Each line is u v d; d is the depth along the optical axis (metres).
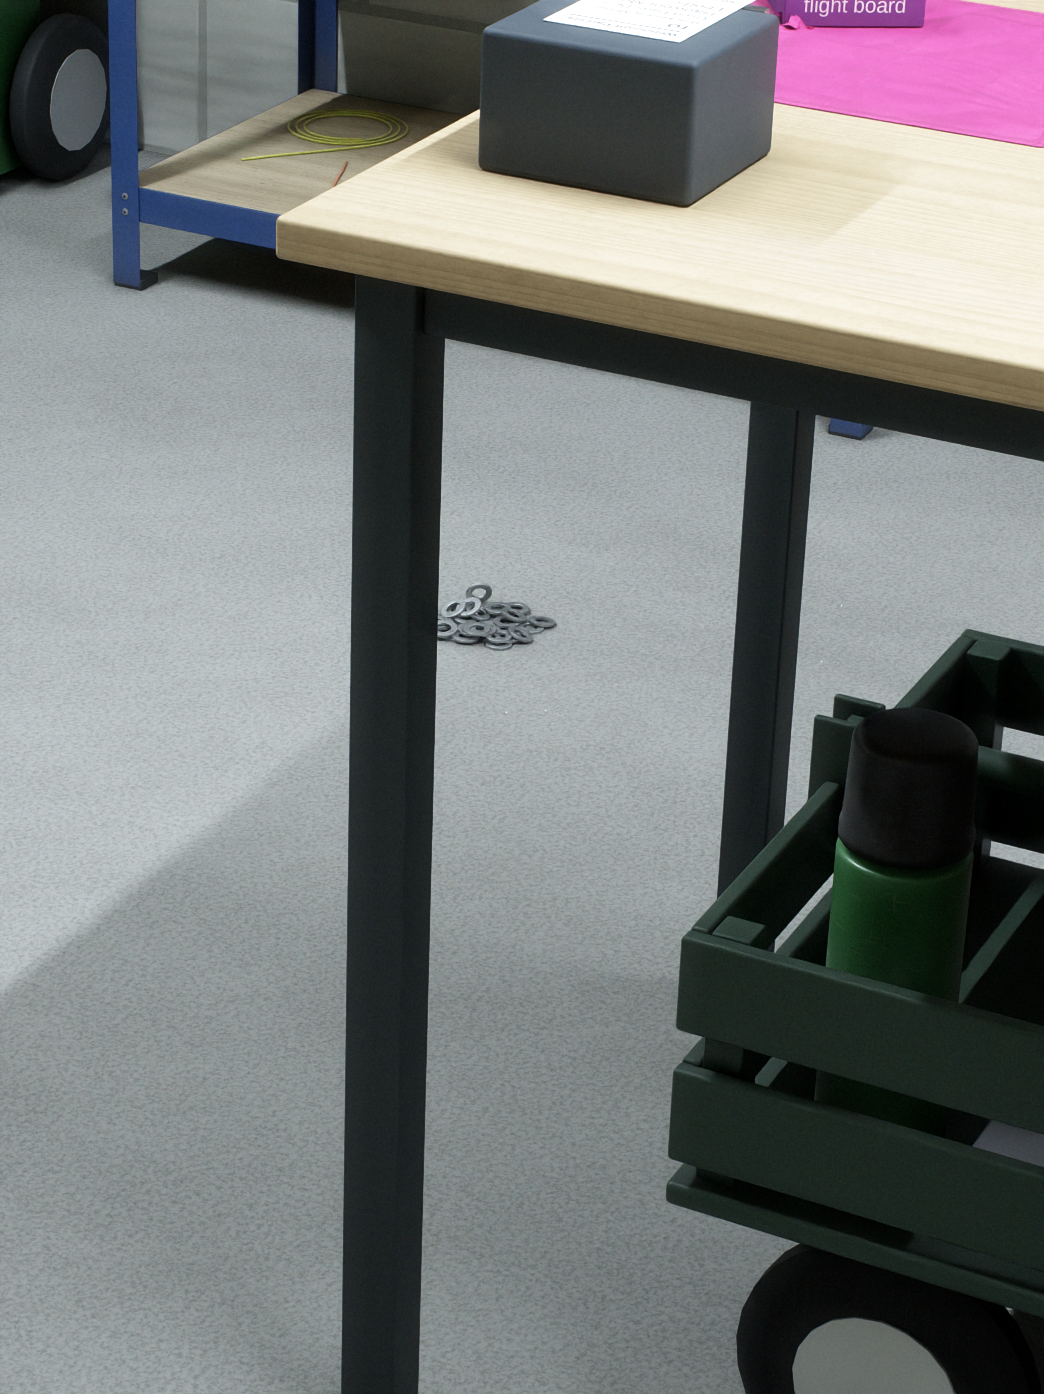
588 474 3.372
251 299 3.797
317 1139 2.302
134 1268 2.164
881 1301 1.904
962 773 1.830
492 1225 2.219
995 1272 1.851
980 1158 1.817
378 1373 1.989
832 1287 1.915
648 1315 2.137
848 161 1.785
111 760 2.789
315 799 2.740
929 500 3.340
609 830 2.709
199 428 3.447
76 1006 2.445
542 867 2.651
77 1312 2.121
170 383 3.557
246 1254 2.182
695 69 1.673
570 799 2.754
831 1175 1.864
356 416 1.735
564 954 2.533
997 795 2.244
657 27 1.724
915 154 1.800
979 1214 1.830
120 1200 2.231
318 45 4.106
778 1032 1.843
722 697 2.931
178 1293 2.142
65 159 4.124
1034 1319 2.147
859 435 3.474
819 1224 1.886
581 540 3.225
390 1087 1.900
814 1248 1.924
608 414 3.519
